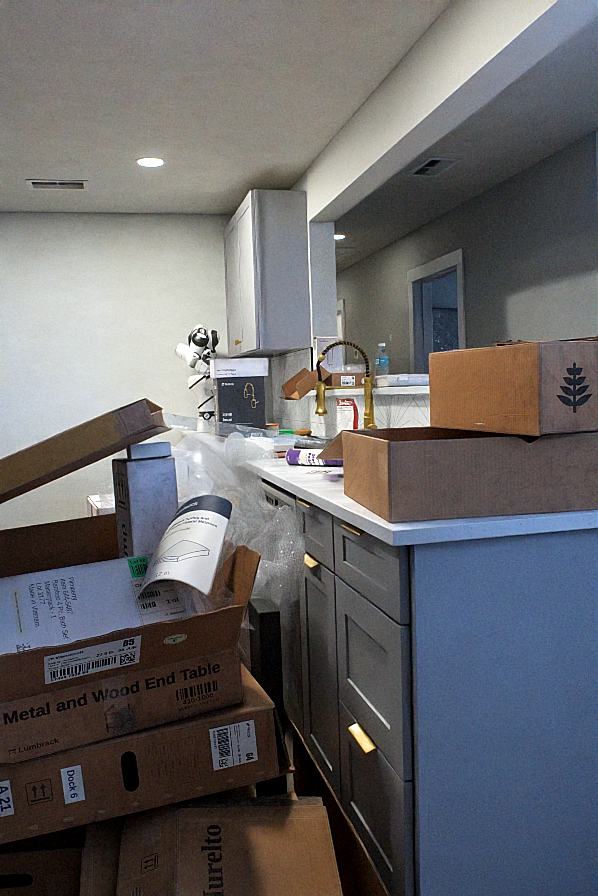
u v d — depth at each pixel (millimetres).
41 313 5176
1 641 1552
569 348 1413
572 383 1420
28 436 5209
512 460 1432
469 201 5221
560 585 1456
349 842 1666
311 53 2862
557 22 2034
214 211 5329
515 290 4698
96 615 1643
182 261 5380
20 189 4557
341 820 1724
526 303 4582
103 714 1561
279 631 1999
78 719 1539
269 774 1684
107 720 1565
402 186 4831
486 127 3754
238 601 1743
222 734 1644
